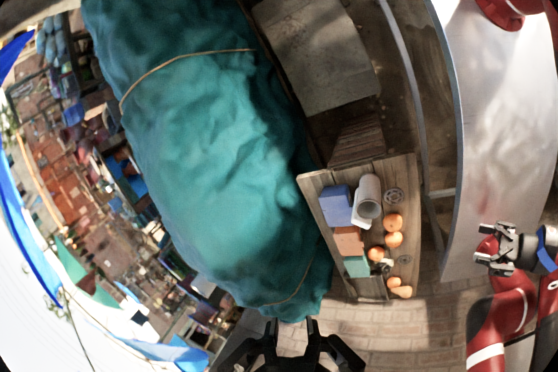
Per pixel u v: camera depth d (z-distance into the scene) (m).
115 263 5.439
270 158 0.930
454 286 0.697
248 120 0.787
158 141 0.500
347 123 1.082
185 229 0.597
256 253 0.693
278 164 0.923
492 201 0.346
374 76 0.663
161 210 0.630
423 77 0.798
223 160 0.685
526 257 0.121
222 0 0.725
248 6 0.942
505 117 0.230
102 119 1.849
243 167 0.824
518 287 0.175
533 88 0.128
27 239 0.821
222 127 0.690
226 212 0.659
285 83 1.038
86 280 1.243
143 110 0.496
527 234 0.138
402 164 0.486
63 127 4.224
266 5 0.641
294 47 0.725
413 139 1.029
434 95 0.819
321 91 0.798
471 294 0.580
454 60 0.250
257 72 0.873
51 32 0.667
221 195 0.686
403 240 0.625
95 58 1.661
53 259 1.722
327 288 1.040
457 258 0.505
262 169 0.890
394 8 0.647
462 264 0.505
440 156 0.984
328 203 0.596
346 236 0.645
